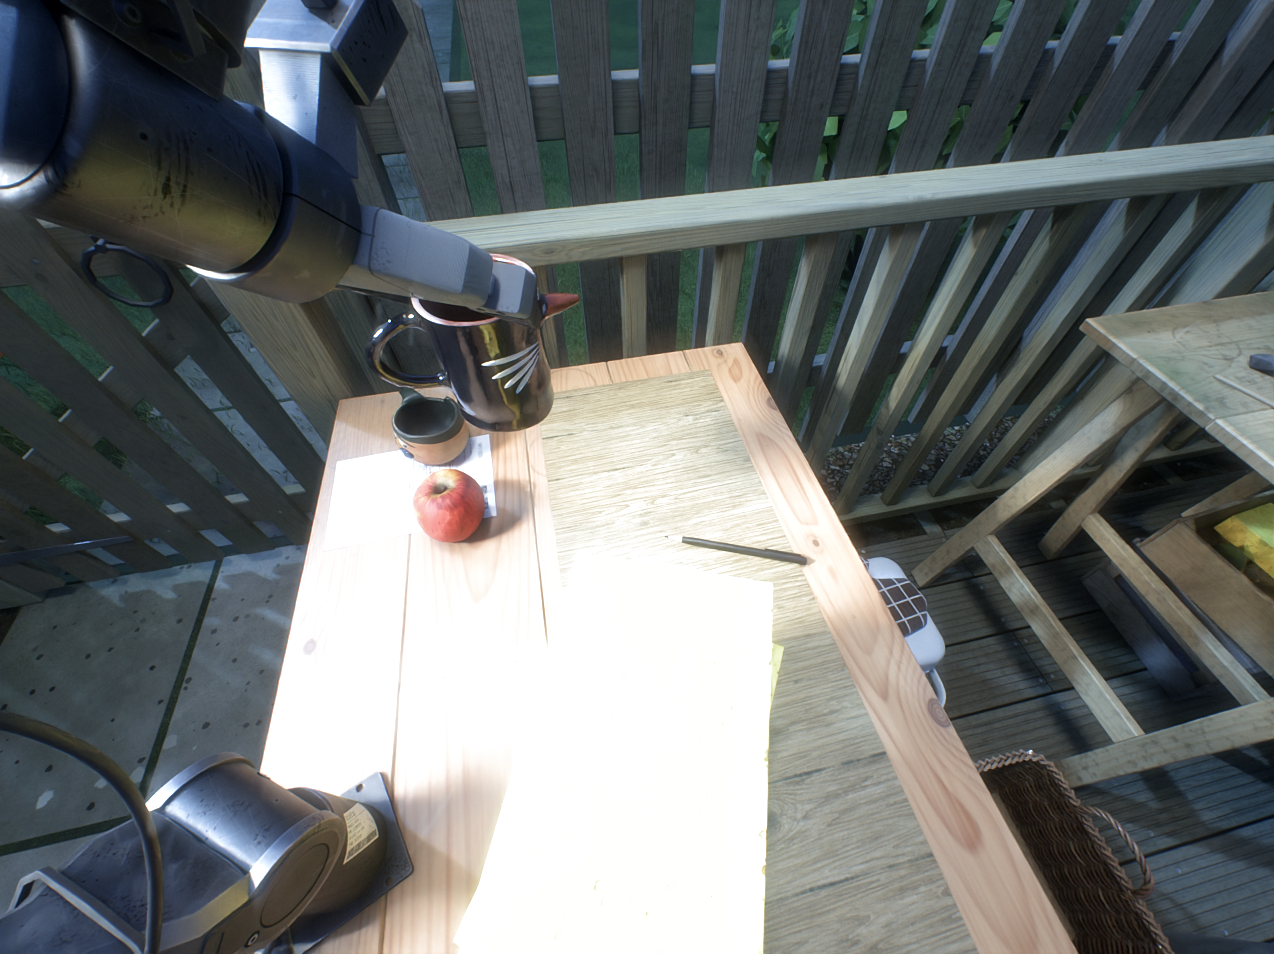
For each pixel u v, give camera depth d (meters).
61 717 1.109
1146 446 0.957
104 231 0.145
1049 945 0.343
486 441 0.629
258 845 0.255
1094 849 0.813
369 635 0.478
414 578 0.514
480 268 0.227
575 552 0.531
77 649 1.202
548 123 0.793
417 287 0.216
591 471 0.598
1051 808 0.874
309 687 0.449
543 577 0.514
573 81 0.740
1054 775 0.858
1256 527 1.091
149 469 1.038
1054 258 0.789
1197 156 0.713
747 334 1.168
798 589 0.504
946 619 1.238
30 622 1.243
